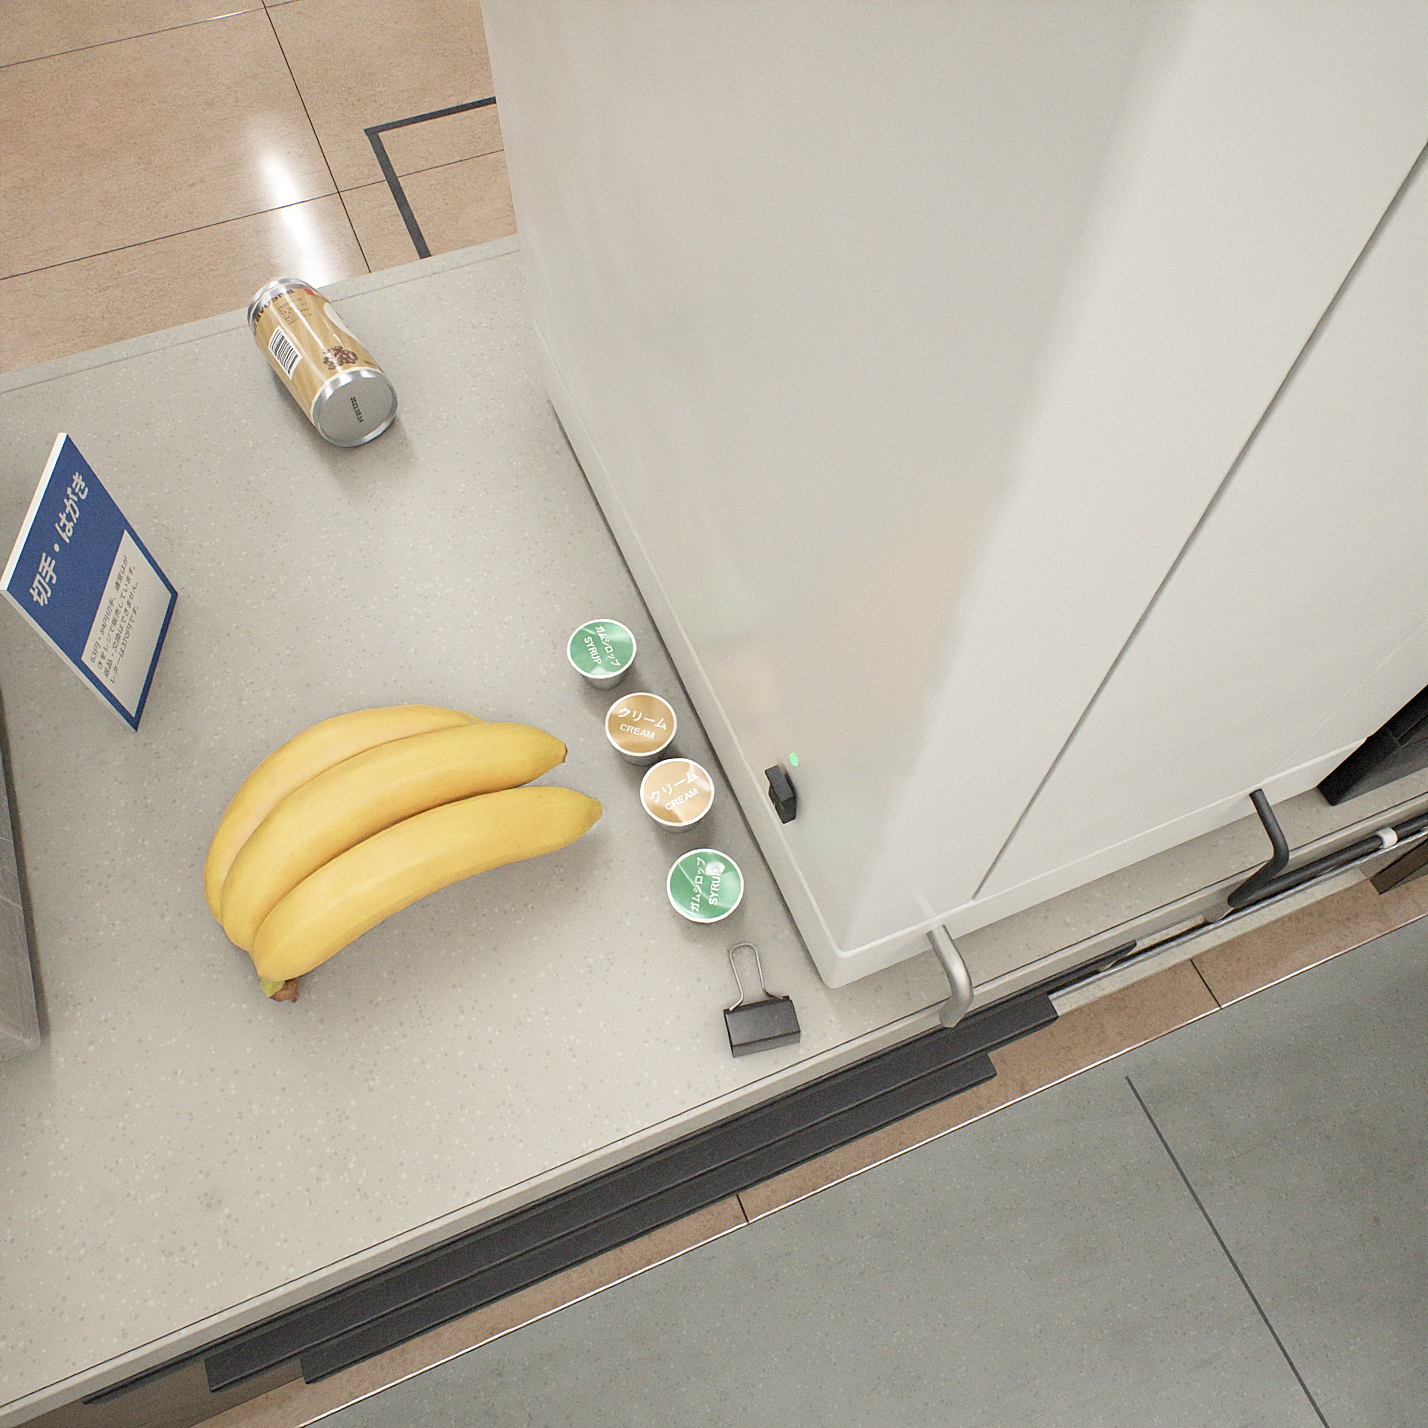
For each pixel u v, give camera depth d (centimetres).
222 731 63.0
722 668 52.1
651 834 60.1
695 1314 120.3
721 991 56.1
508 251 81.2
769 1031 53.6
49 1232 51.0
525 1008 55.7
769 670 44.4
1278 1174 126.8
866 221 24.3
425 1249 57.6
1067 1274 122.1
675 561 53.8
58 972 56.6
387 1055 54.7
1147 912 58.2
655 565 58.6
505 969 56.7
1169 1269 122.3
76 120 214.6
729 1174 92.0
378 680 64.5
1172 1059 132.8
